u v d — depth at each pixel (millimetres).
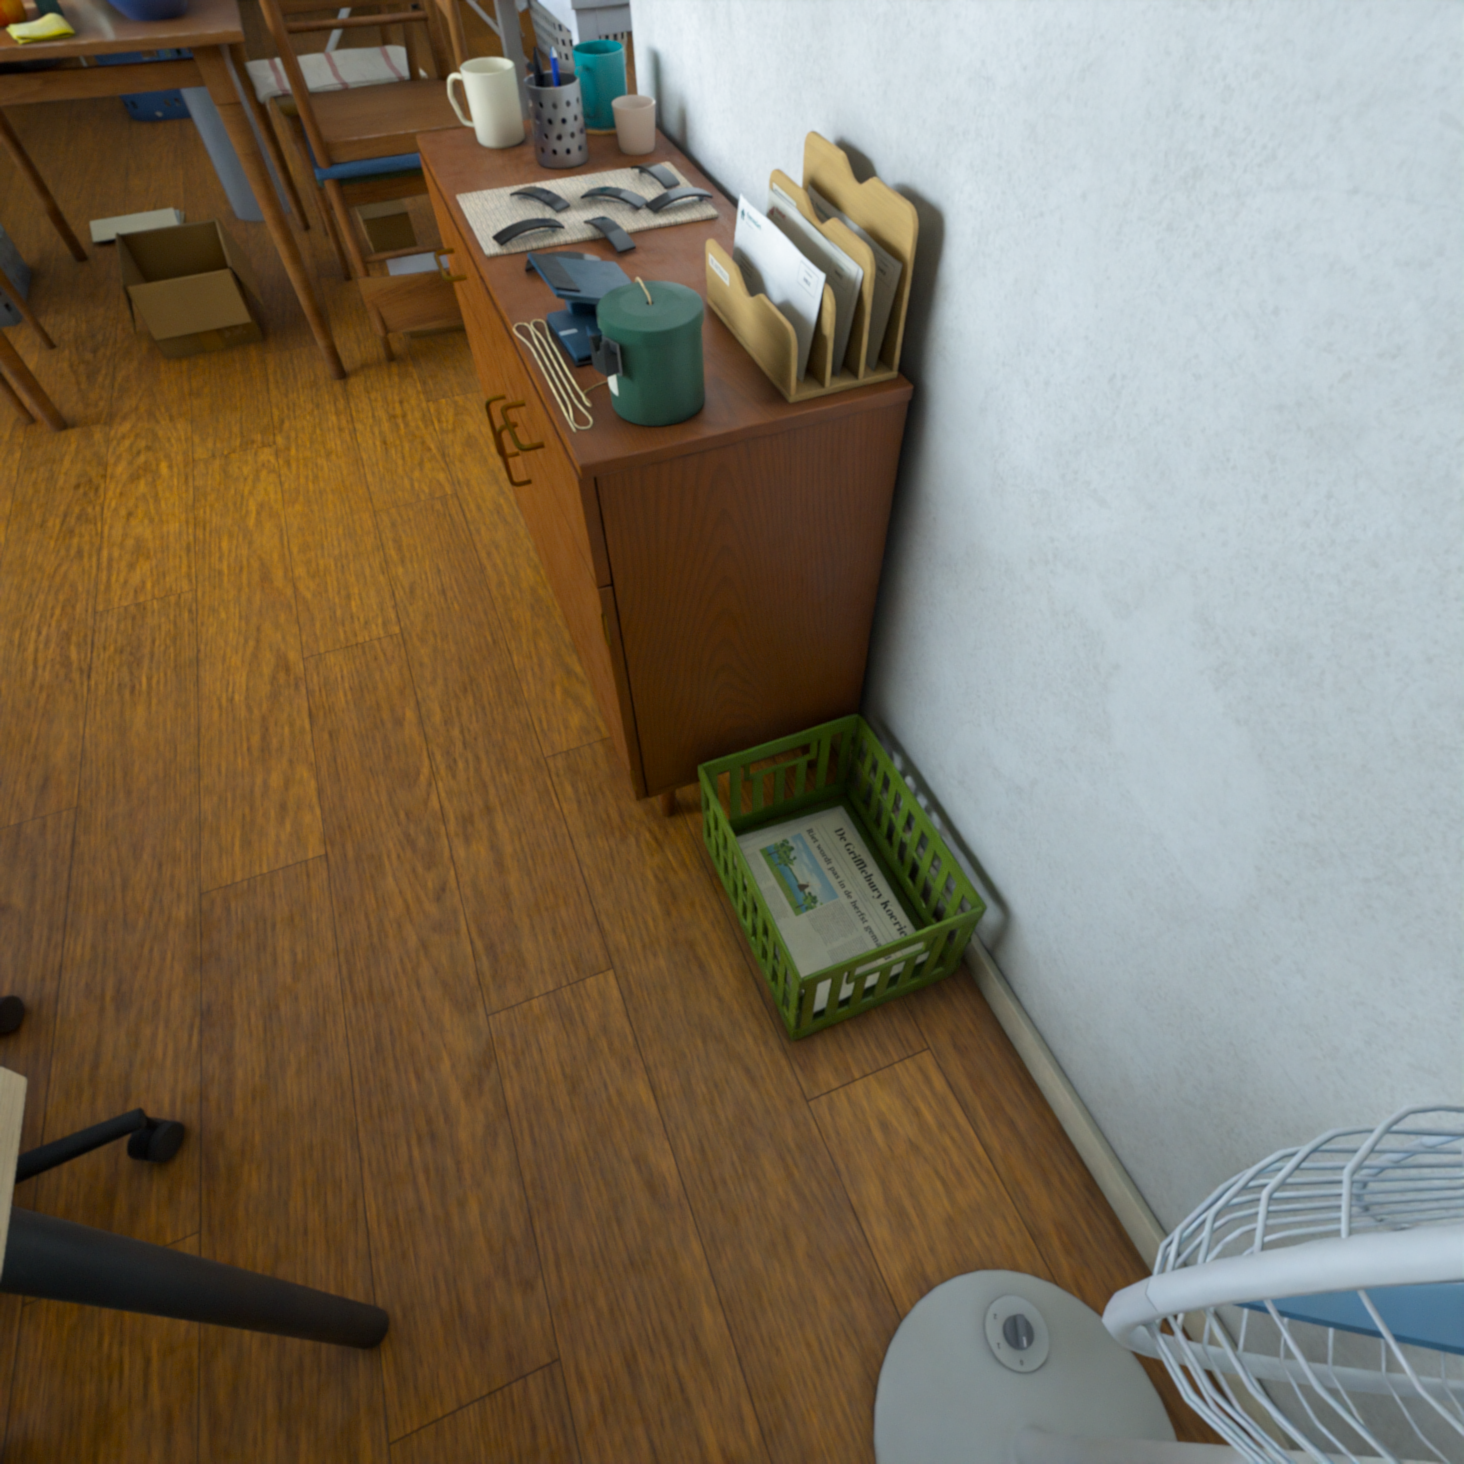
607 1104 1172
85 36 1716
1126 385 677
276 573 1865
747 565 1039
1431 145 449
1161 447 663
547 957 1305
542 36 4138
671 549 975
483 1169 1124
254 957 1312
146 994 1279
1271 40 506
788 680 1240
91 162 3344
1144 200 614
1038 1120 1153
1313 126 498
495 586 1833
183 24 1773
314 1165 1131
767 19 1031
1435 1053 605
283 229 2068
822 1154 1130
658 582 1004
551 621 1764
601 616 1010
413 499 2026
